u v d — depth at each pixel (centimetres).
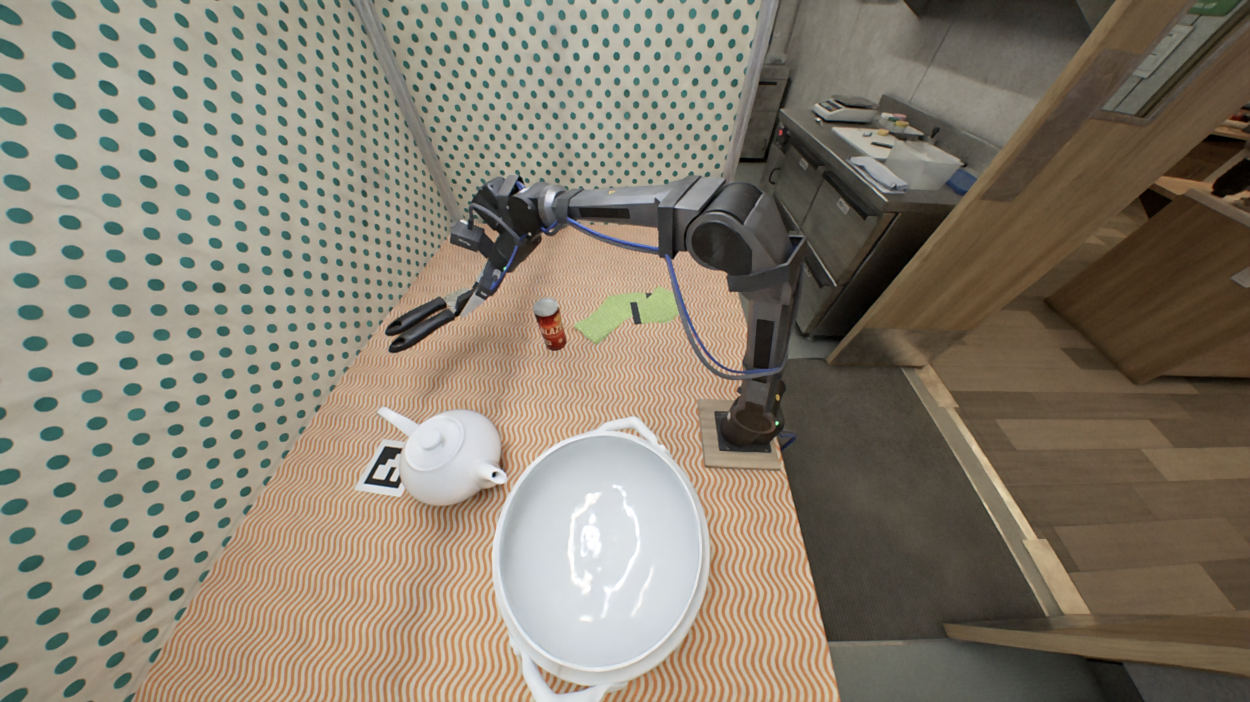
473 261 92.2
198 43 37.6
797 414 134.7
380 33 65.3
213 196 41.9
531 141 84.9
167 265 37.5
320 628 39.0
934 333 128.4
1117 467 115.4
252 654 36.9
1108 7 69.5
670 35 65.6
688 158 86.3
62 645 28.0
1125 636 51.5
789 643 38.1
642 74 71.6
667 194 28.8
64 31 26.1
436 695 35.2
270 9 45.7
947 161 121.8
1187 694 60.1
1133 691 69.0
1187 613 83.9
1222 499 104.7
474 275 87.8
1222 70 52.6
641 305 78.1
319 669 36.3
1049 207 81.9
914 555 100.0
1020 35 97.8
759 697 35.0
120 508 33.5
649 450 38.9
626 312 76.9
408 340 48.6
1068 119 64.5
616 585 36.8
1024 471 116.2
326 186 59.5
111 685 31.4
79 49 27.3
